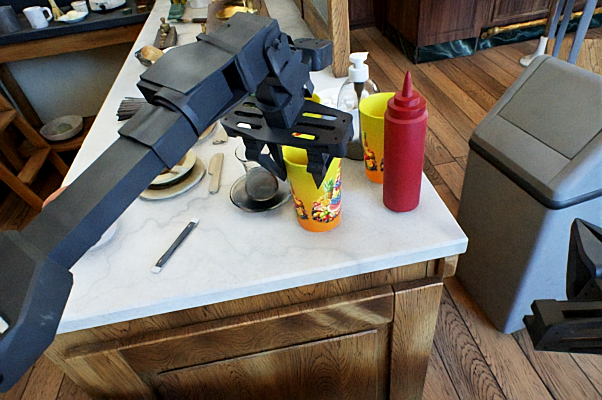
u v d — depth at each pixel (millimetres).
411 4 3018
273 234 592
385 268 551
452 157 2198
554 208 988
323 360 679
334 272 539
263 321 577
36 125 2682
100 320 528
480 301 1445
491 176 1181
